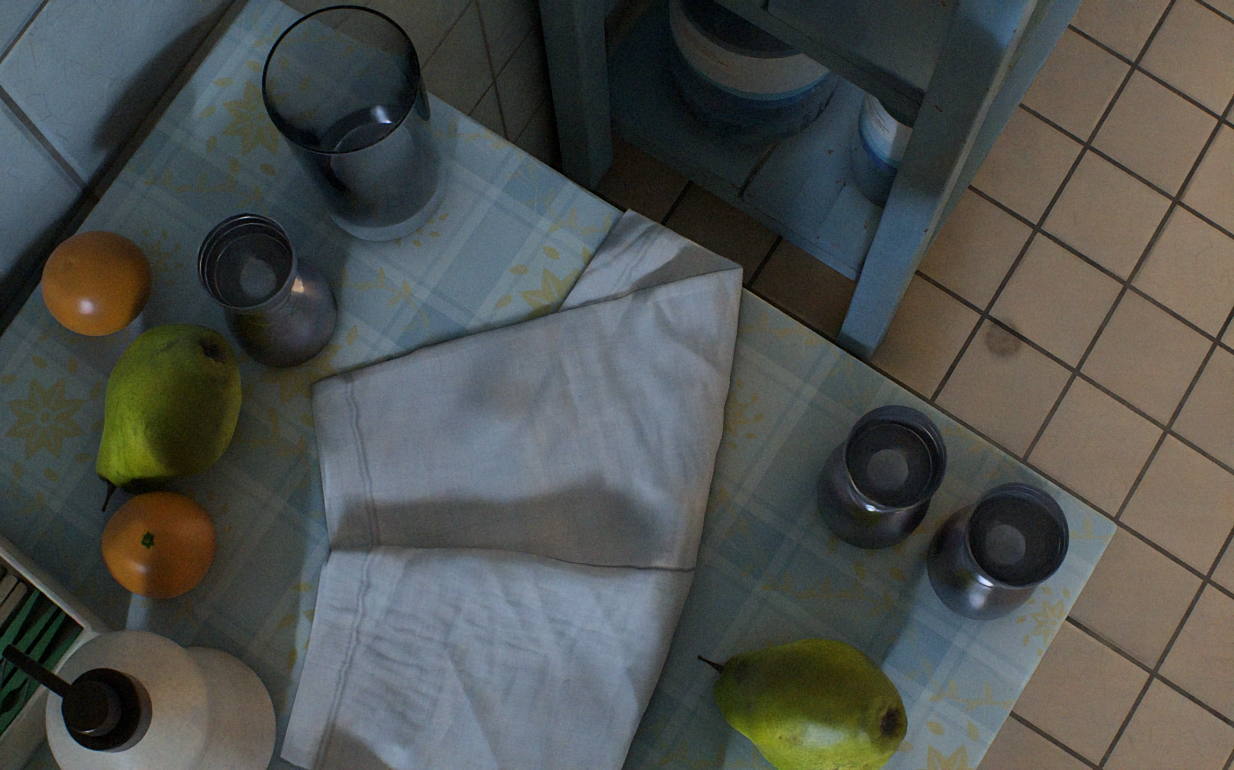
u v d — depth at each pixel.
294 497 0.828
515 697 0.800
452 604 0.801
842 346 1.645
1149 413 1.631
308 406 0.838
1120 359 1.643
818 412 0.835
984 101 1.047
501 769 0.793
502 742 0.795
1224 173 1.686
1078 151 1.692
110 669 0.656
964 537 0.738
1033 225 1.675
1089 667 1.577
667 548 0.801
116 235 0.818
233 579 0.819
